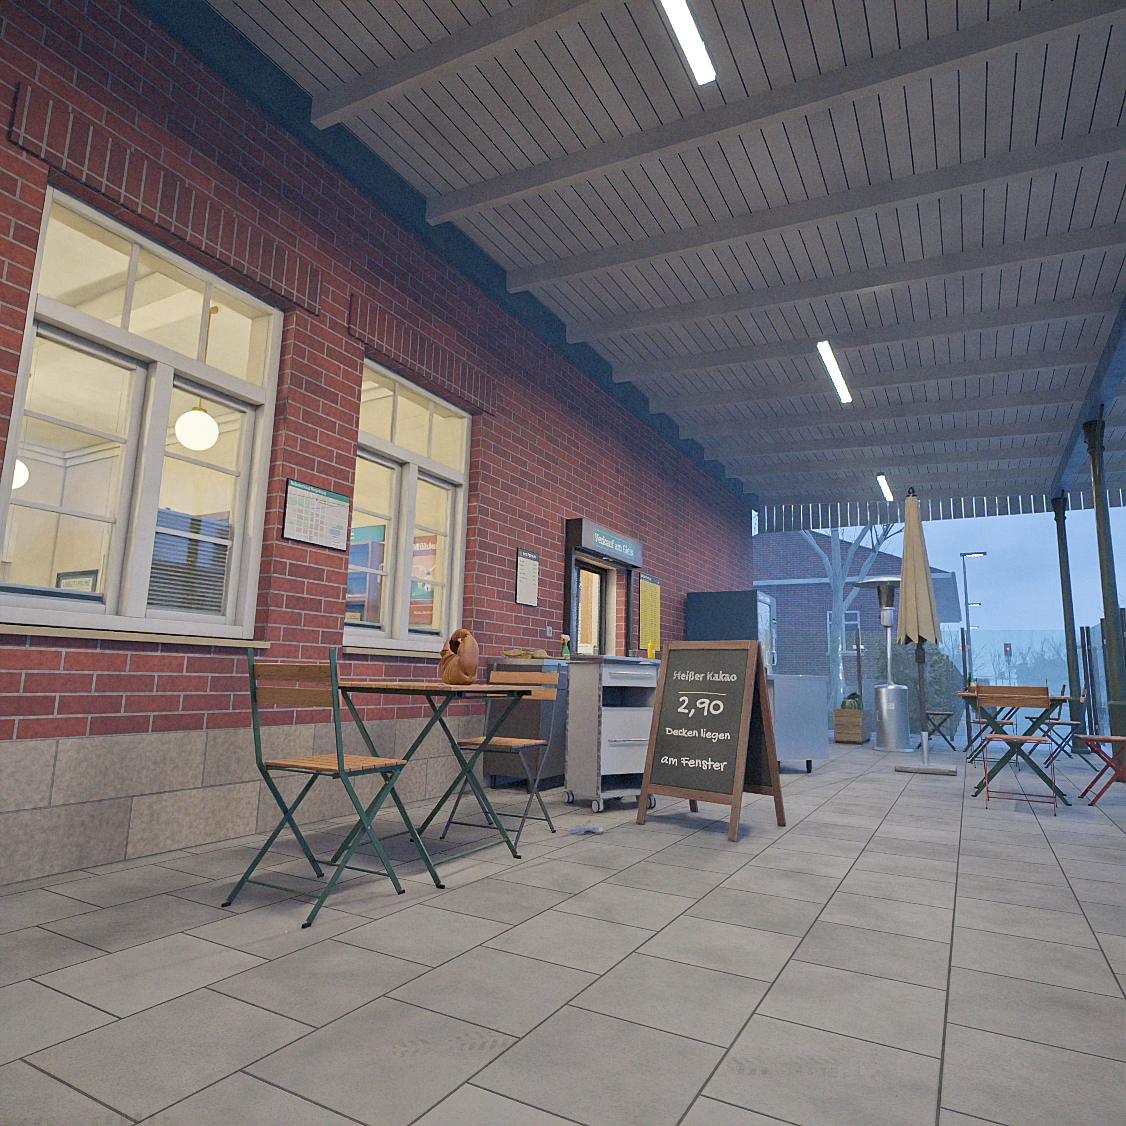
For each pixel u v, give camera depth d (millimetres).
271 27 3506
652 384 7619
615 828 3800
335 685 2356
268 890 2576
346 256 4191
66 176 2877
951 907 2585
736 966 1997
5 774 2575
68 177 2882
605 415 7177
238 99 3601
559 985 1844
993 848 3558
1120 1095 1408
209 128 3448
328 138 4024
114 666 2927
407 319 4632
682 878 2872
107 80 3035
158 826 3044
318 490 3892
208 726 3271
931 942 2225
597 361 6922
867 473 10300
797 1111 1327
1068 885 2917
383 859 2508
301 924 2239
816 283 5352
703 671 4044
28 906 2339
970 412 7362
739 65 3522
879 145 3979
